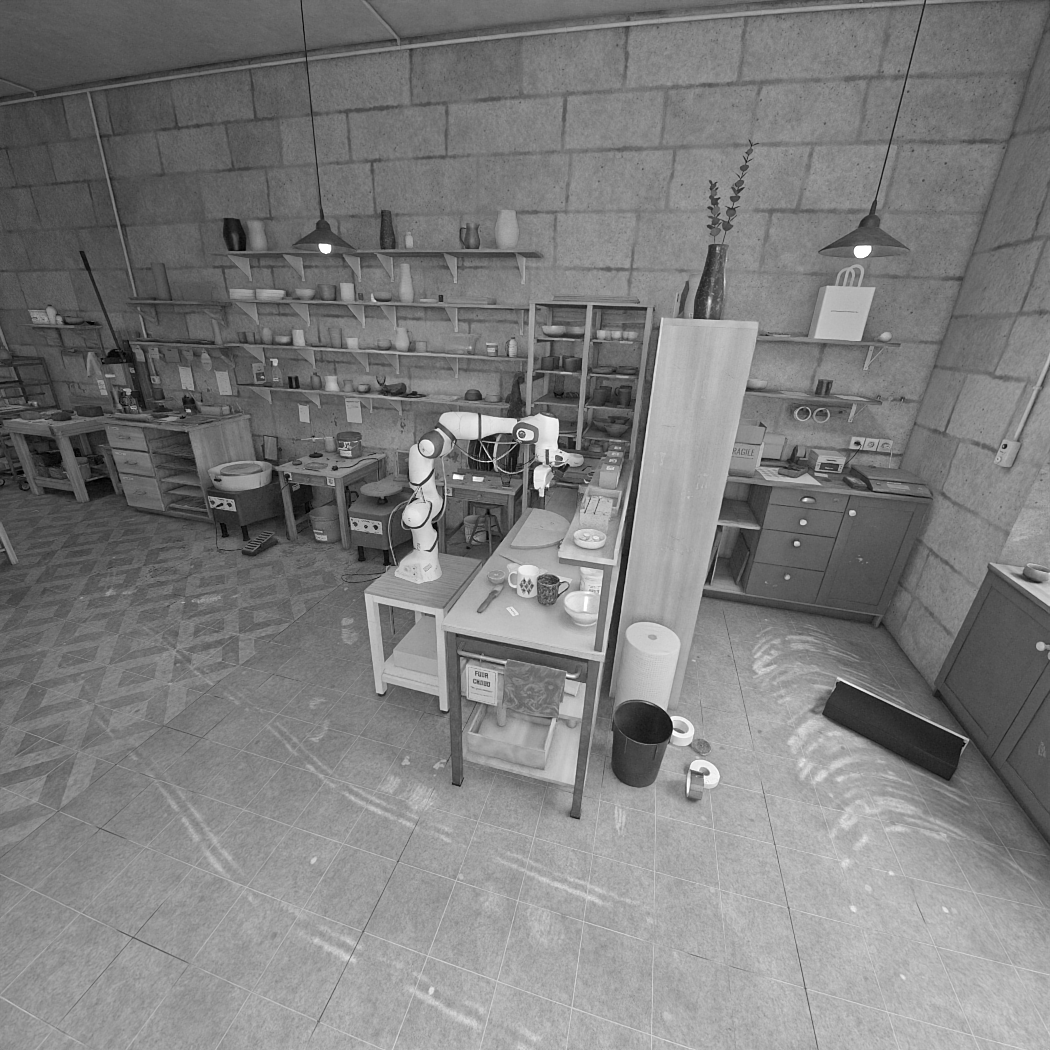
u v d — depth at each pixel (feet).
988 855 5.494
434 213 10.839
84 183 12.842
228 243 11.703
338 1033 3.914
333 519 12.493
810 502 9.212
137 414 13.704
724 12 8.289
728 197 9.310
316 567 11.461
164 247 12.934
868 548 9.346
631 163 9.512
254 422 14.359
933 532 8.790
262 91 10.778
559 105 9.451
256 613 9.581
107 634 8.734
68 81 11.687
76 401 15.801
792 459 10.510
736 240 9.545
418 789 6.101
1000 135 7.947
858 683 8.296
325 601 10.098
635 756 5.991
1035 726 5.919
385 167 10.726
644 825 5.763
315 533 12.644
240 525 12.348
